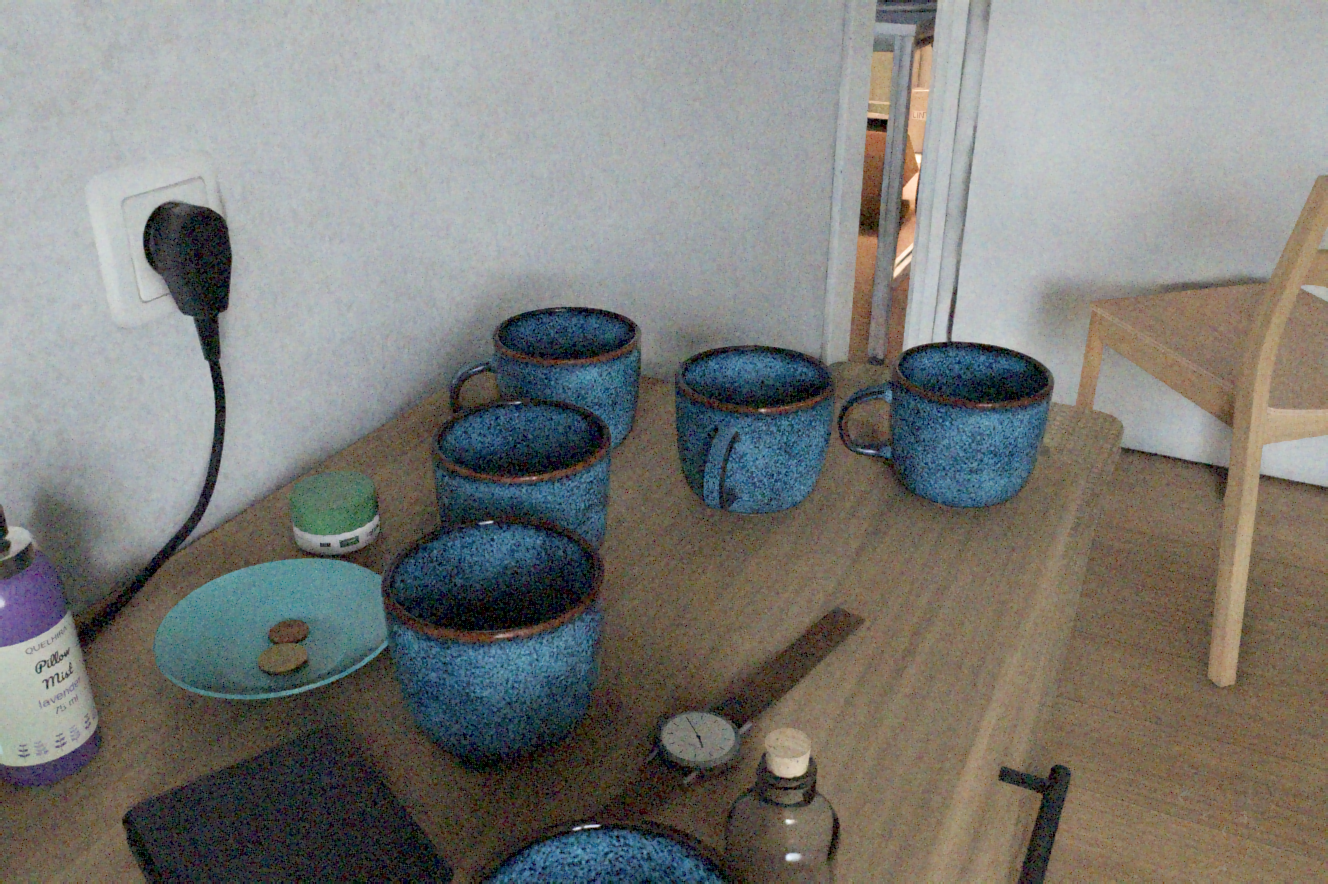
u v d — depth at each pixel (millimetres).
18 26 554
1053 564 691
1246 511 1770
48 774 511
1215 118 2252
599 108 1054
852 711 564
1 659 482
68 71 581
